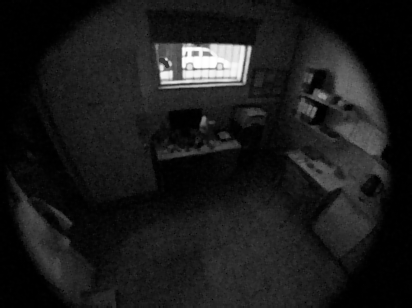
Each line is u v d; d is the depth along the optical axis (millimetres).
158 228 2307
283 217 2501
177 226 2343
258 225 2391
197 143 2429
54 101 1420
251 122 2767
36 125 1907
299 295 1667
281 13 2146
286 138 3242
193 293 1708
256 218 2482
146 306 1581
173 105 2586
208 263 1968
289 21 2250
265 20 2169
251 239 2222
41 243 677
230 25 2077
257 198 2784
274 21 2206
